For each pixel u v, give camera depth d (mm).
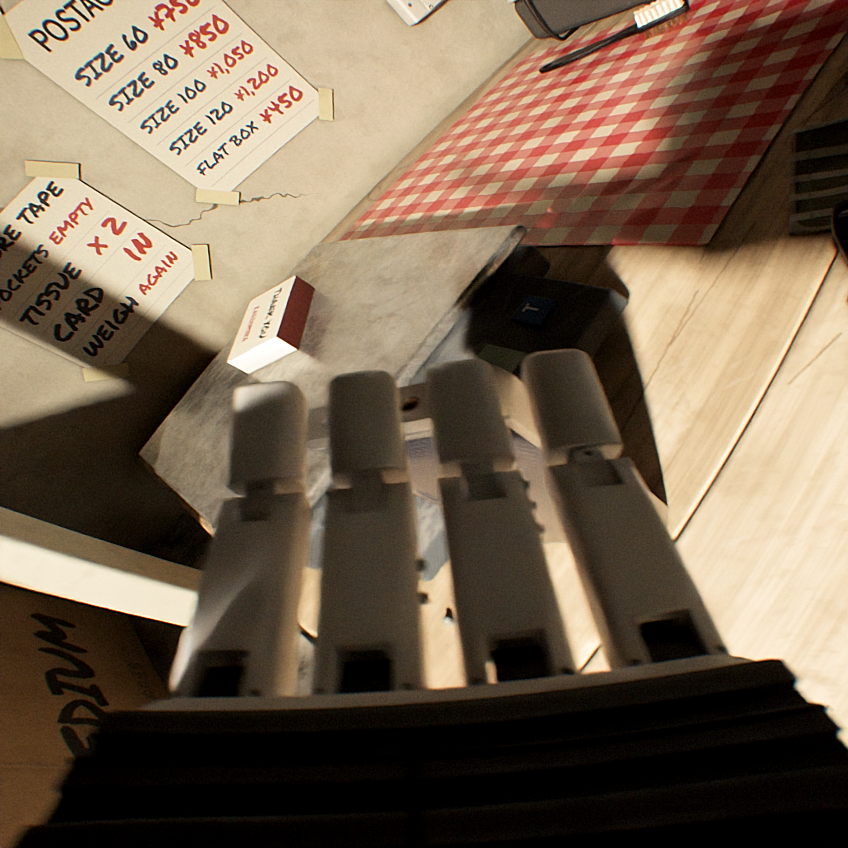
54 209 507
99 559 367
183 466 434
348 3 606
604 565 84
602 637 80
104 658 479
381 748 51
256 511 106
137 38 495
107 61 487
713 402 262
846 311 245
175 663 500
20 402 545
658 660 70
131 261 569
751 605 200
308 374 401
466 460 109
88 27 470
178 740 54
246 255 646
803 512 209
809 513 207
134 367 609
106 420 606
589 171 440
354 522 98
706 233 325
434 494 218
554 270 391
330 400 120
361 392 119
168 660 508
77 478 603
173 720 55
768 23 424
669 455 260
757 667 53
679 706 52
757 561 209
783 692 51
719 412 257
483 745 50
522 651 76
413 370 342
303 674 406
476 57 735
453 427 112
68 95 481
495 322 341
